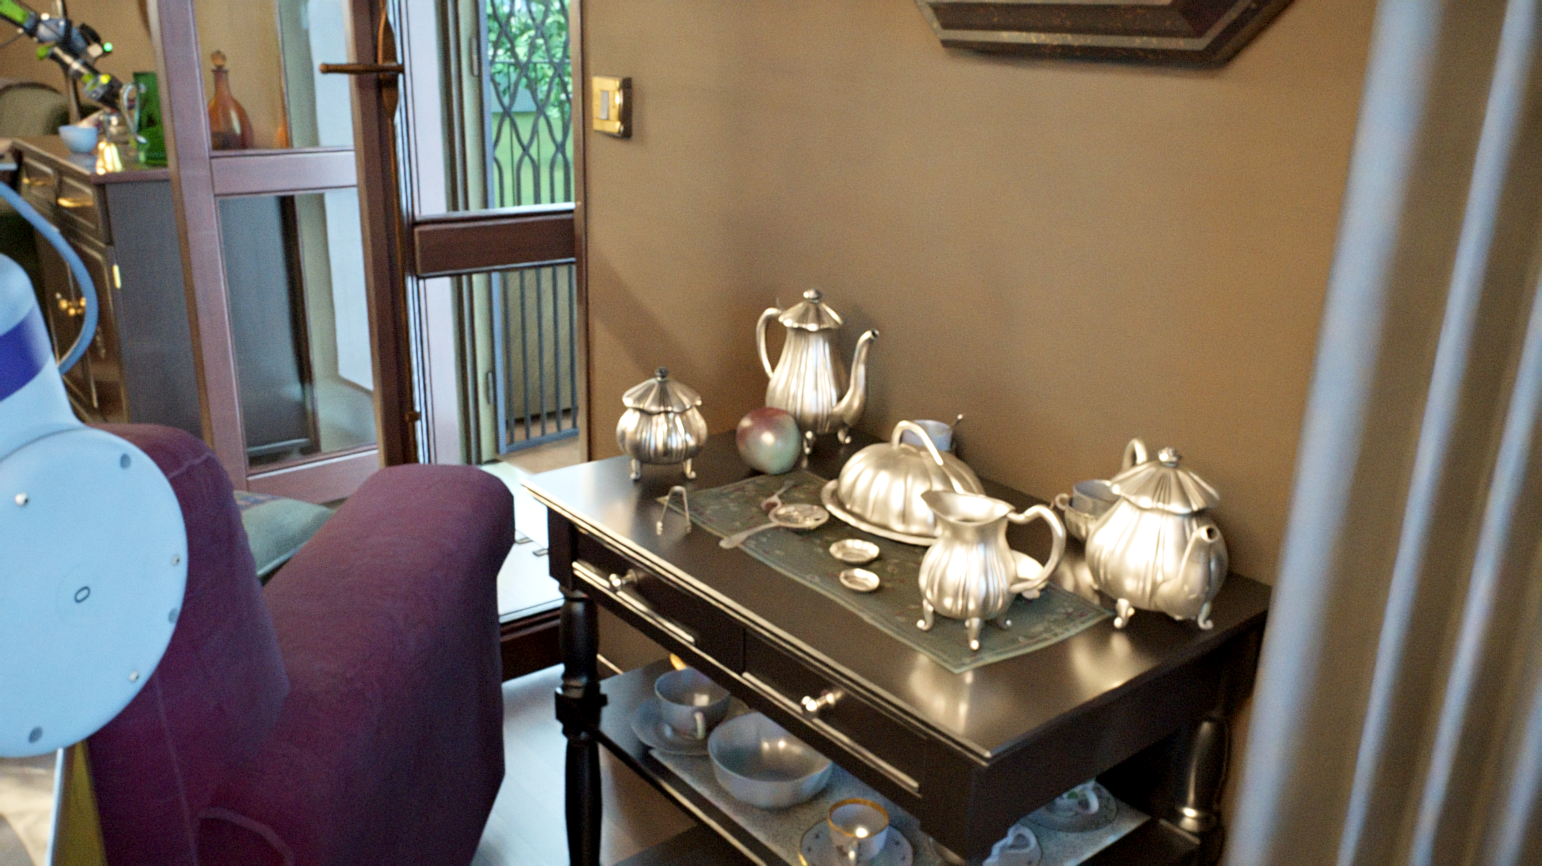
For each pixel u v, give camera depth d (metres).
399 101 1.923
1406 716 1.095
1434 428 0.977
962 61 1.429
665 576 1.258
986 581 1.065
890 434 1.638
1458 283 0.937
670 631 1.294
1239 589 1.224
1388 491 1.092
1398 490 1.096
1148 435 1.329
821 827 1.286
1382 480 1.085
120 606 0.621
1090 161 1.321
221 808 1.055
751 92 1.727
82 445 0.588
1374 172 0.969
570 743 1.547
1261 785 1.154
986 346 1.481
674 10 1.826
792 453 1.467
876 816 1.257
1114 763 1.132
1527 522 0.998
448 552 1.582
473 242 2.080
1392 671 1.052
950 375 1.535
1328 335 1.010
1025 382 1.445
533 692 2.382
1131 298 1.313
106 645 0.615
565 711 1.523
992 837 1.022
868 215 1.594
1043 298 1.403
